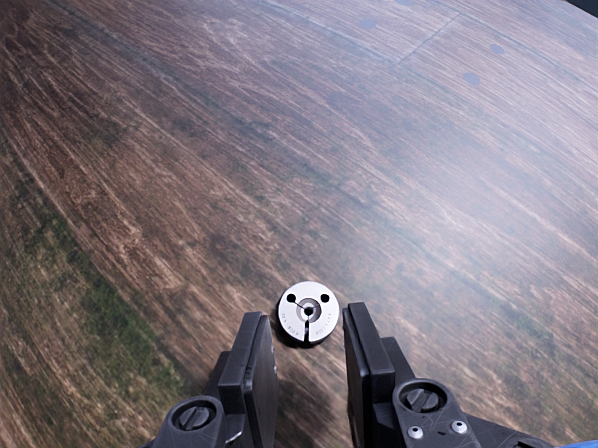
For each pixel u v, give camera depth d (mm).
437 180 170
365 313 94
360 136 181
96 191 162
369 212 160
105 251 147
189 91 195
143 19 234
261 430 72
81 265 144
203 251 149
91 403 118
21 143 177
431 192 166
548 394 123
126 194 161
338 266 148
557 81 215
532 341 133
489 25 243
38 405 115
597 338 133
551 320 138
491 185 170
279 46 216
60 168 168
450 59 217
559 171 176
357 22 232
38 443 109
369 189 166
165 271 144
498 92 204
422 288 144
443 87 203
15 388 117
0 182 164
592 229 160
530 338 134
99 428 114
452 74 209
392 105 193
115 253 147
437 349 132
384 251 151
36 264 143
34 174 166
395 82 203
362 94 196
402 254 151
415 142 181
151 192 162
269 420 84
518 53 227
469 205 163
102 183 164
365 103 193
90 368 124
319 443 116
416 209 161
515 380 126
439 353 131
